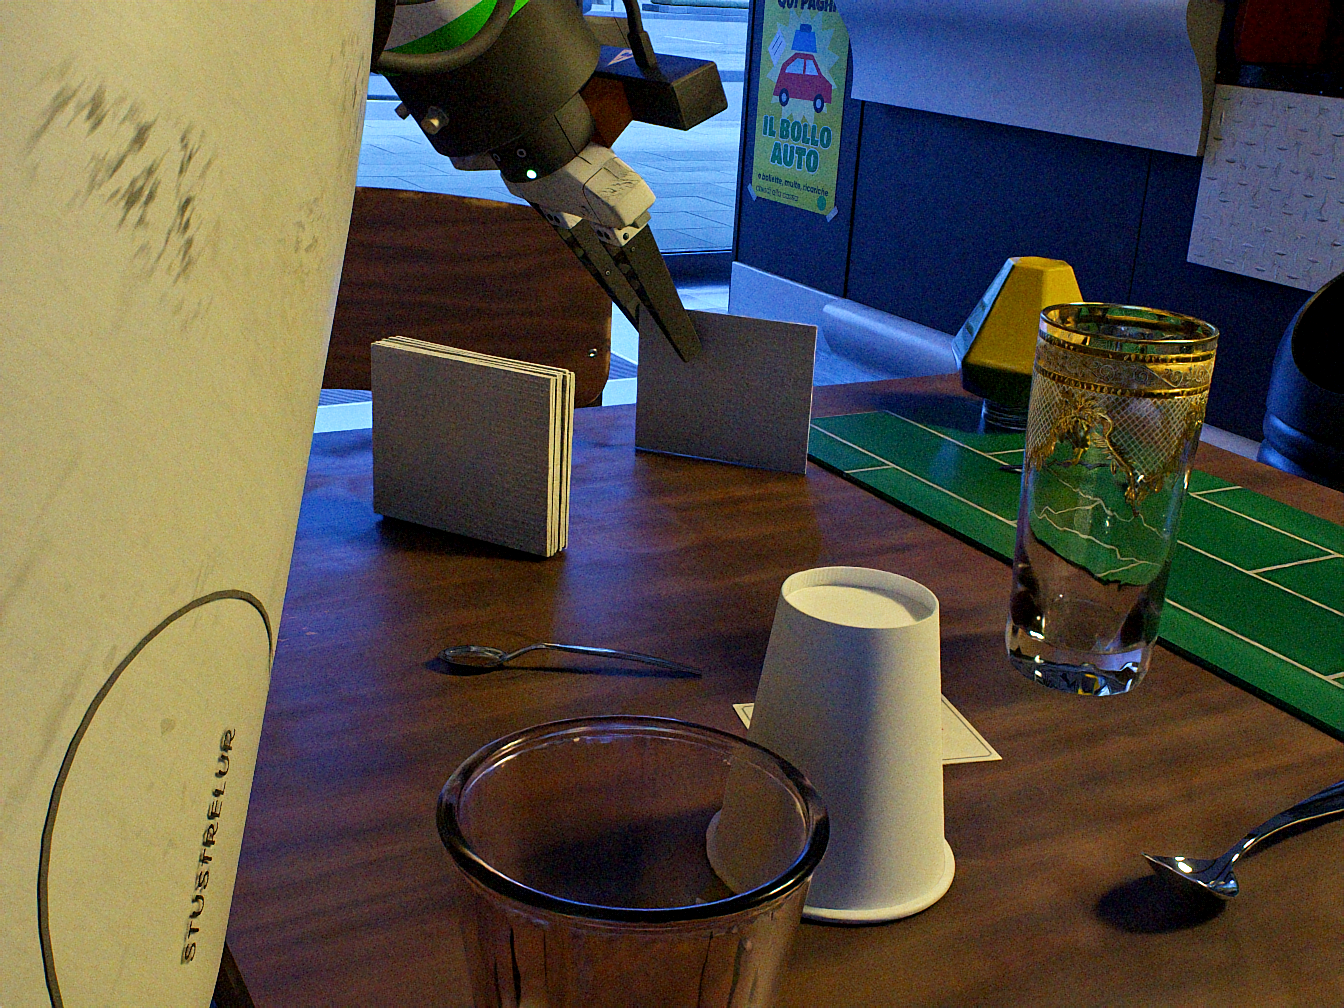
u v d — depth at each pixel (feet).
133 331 0.440
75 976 0.416
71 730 0.416
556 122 2.538
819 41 11.014
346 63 0.558
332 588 2.265
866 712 1.498
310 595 2.236
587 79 2.480
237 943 1.452
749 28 11.747
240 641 0.497
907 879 1.554
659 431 2.977
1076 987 1.461
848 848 1.526
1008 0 8.817
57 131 0.423
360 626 2.144
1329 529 2.742
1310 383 5.801
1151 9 7.929
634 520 2.614
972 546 2.587
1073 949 1.519
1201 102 7.998
